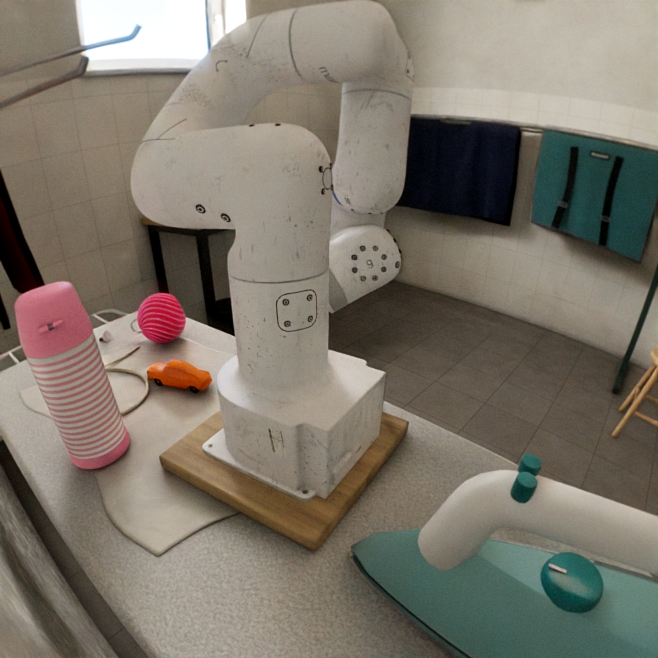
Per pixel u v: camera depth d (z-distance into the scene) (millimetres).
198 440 427
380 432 429
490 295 2959
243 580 320
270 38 285
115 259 1967
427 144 2497
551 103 1902
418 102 2465
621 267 2165
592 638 195
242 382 359
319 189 251
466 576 243
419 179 2681
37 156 1425
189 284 2387
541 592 217
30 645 265
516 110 2073
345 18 254
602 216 1940
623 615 198
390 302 3085
